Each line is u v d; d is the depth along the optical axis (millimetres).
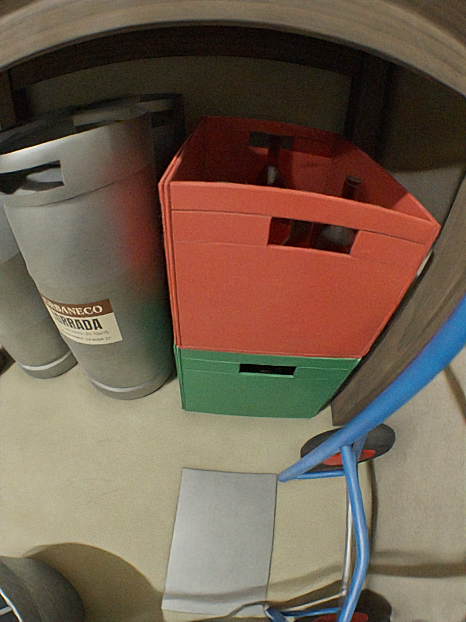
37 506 447
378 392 455
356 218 242
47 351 606
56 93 575
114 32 136
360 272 291
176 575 371
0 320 489
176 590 347
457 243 236
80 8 106
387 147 511
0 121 542
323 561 374
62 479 502
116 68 531
